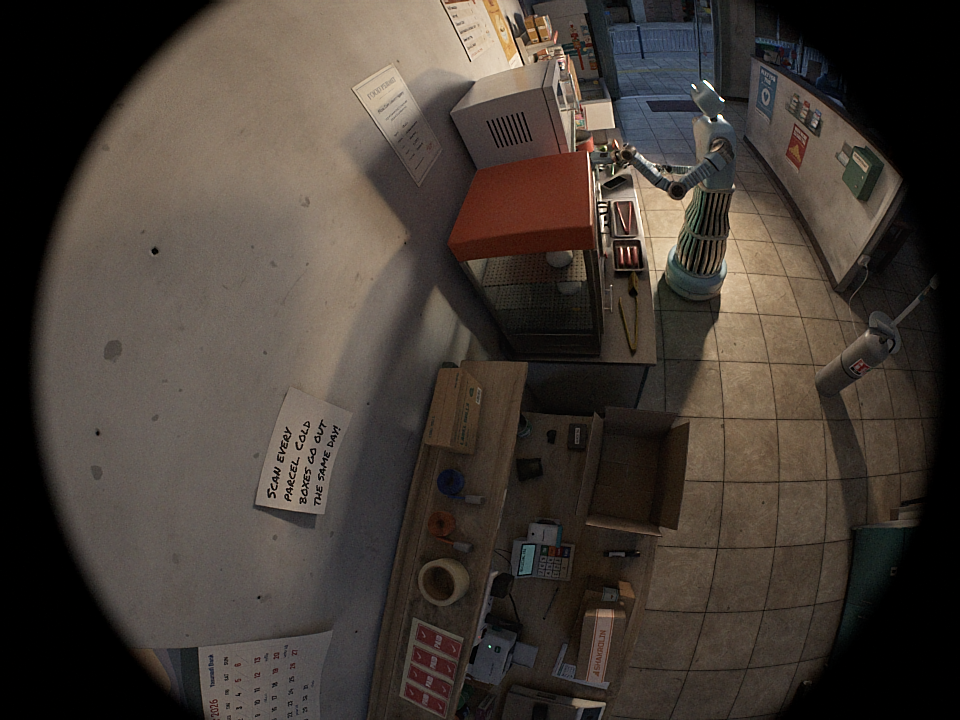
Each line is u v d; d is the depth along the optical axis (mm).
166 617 160
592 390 1430
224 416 303
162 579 177
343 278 490
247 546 308
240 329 324
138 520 172
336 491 482
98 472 137
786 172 1696
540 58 1621
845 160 851
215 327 289
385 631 525
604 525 677
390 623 544
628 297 1172
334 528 469
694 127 1020
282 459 385
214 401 290
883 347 708
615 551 839
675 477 674
